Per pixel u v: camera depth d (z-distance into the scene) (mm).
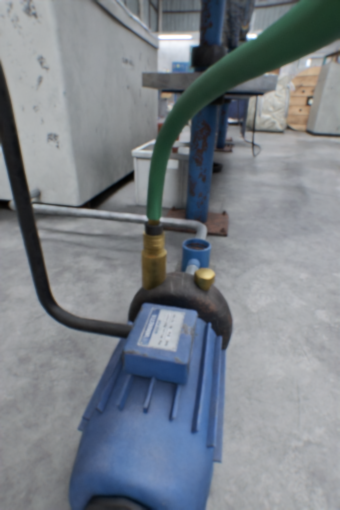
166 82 802
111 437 253
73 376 502
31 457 386
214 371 349
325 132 4384
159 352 282
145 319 323
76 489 247
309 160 2504
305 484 372
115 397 290
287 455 397
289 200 1452
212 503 349
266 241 1017
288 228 1127
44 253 892
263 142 3523
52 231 1039
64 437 409
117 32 1242
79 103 1011
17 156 247
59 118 958
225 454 396
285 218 1224
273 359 549
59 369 514
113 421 265
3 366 514
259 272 829
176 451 248
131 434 251
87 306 672
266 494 359
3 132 234
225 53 861
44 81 911
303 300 717
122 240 991
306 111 4954
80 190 1096
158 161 340
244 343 584
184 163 1204
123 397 277
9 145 239
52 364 523
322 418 446
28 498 354
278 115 4562
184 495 233
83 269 816
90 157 1145
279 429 429
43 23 840
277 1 12217
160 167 345
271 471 380
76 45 946
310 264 879
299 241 1024
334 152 3001
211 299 424
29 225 276
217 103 906
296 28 137
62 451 392
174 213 1211
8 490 362
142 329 309
